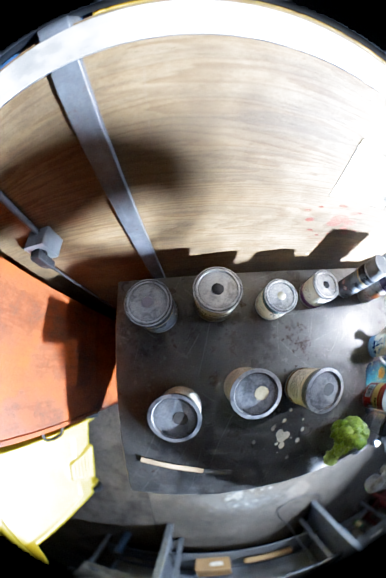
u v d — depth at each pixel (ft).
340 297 1.732
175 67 0.337
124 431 1.408
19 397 1.010
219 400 1.492
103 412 3.989
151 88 0.422
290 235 1.461
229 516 2.678
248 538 2.087
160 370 1.602
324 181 0.868
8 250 1.235
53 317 1.724
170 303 1.407
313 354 1.565
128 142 0.666
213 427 1.409
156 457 1.314
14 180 0.643
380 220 1.100
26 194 0.776
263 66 0.304
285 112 0.507
